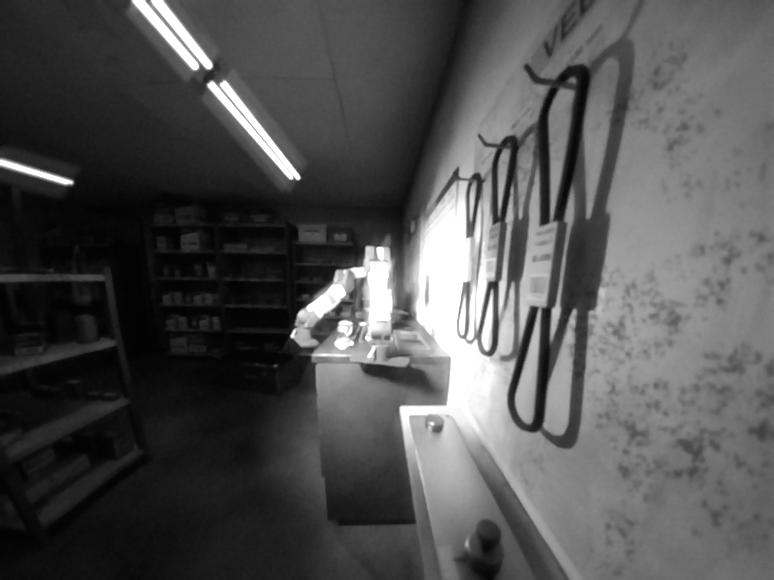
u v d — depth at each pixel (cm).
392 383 87.5
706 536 14.0
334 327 335.2
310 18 79.0
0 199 223.5
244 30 82.2
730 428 13.9
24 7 60.9
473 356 61.6
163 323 293.7
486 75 58.3
